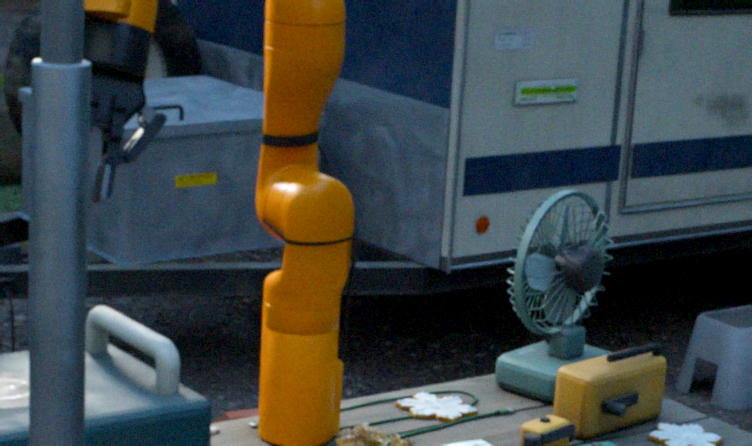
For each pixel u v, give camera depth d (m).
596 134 4.901
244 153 4.704
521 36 4.623
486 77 4.594
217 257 6.186
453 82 4.571
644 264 6.568
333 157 5.016
